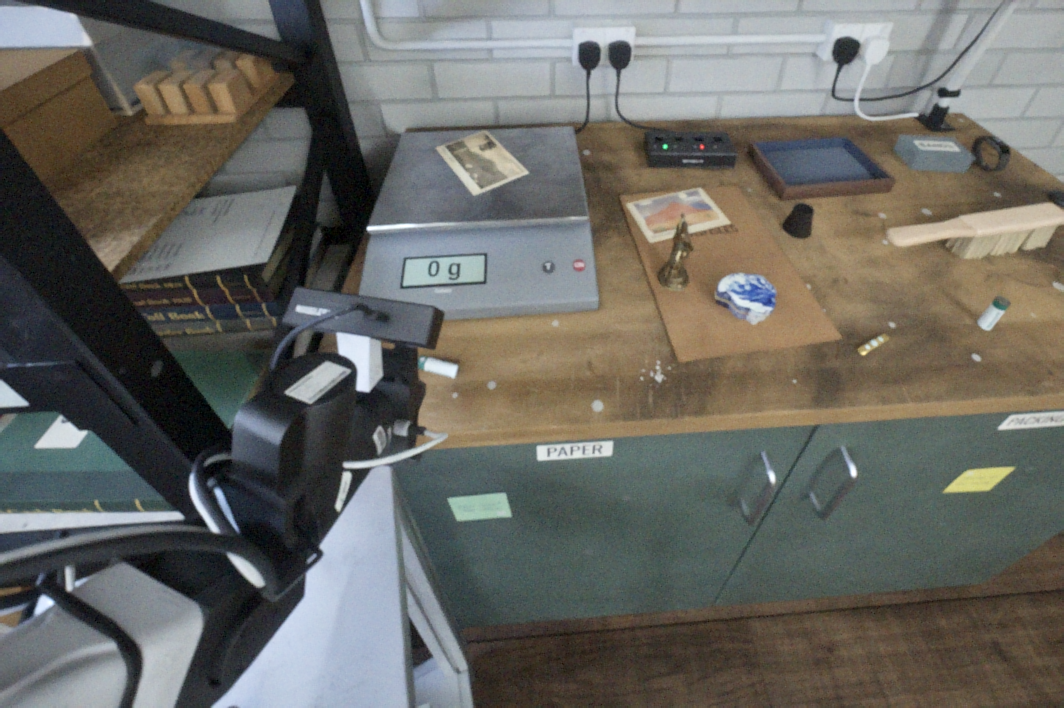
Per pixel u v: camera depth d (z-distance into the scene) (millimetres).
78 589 227
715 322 610
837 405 530
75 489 664
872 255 711
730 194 816
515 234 655
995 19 862
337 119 909
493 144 785
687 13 927
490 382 548
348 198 1014
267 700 375
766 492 605
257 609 257
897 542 844
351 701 375
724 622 1036
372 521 471
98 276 406
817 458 637
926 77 1041
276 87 814
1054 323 618
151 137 687
